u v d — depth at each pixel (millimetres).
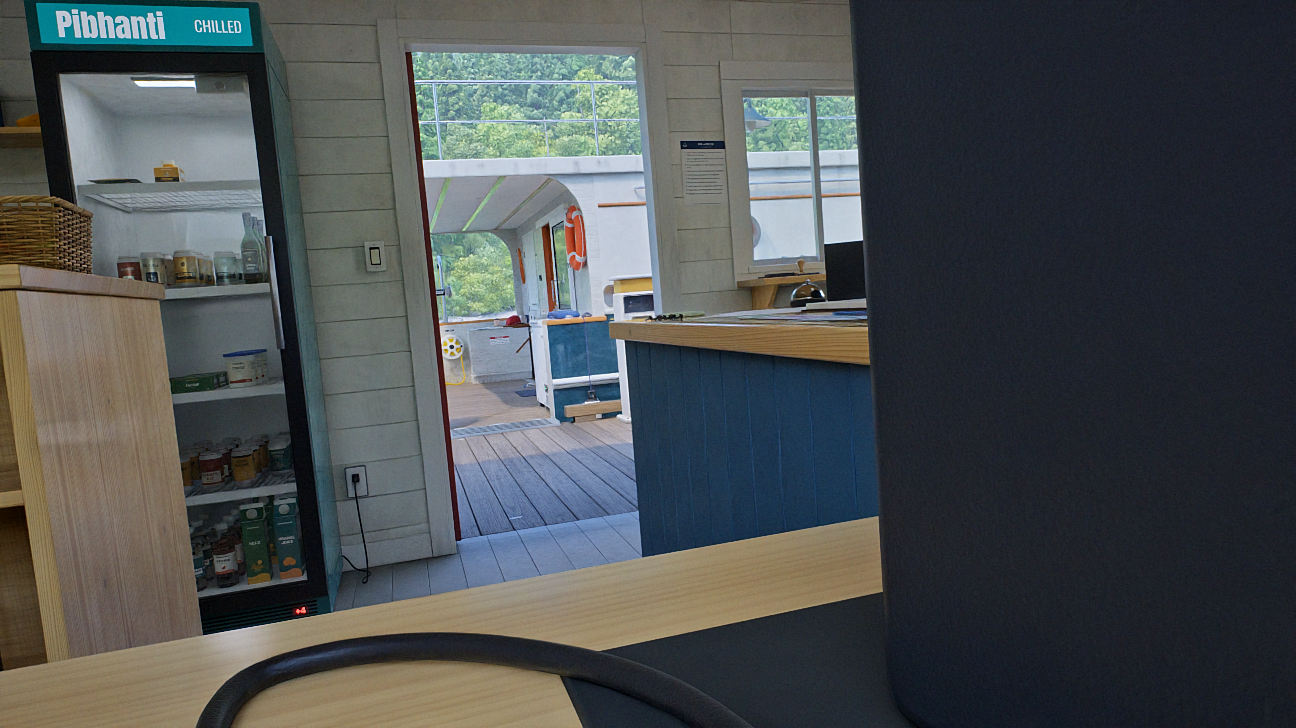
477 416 7704
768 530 1218
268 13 3061
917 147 117
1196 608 84
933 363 119
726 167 3641
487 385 10792
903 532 130
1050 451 100
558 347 7079
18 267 1010
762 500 1228
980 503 112
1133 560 90
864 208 132
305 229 3143
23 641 1310
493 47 3336
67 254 1349
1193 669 85
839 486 999
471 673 180
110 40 2366
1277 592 76
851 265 1755
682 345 1416
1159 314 84
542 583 235
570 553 3256
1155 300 84
